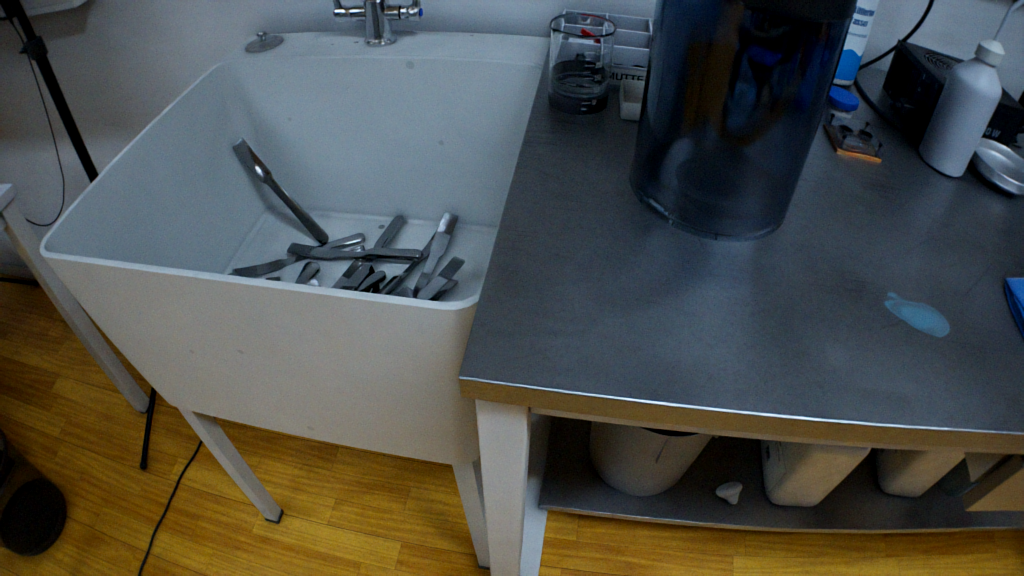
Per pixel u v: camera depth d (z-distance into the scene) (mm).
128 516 1158
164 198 759
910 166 573
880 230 487
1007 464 408
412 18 808
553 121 597
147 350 646
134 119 1118
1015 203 541
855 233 482
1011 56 690
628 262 450
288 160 971
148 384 1424
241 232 975
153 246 747
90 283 546
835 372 376
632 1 810
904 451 923
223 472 1261
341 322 512
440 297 877
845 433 357
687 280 437
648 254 457
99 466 1240
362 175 972
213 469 1265
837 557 1110
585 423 1124
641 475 937
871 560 1094
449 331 495
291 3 886
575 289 430
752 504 996
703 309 417
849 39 649
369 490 1249
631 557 1146
